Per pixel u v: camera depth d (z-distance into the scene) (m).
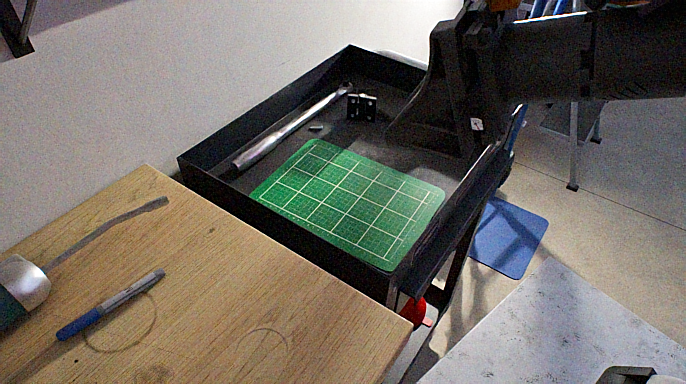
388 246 0.736
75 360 0.524
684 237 1.881
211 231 0.665
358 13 1.144
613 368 0.461
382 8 1.233
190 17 0.732
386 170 0.867
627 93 0.280
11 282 0.531
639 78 0.268
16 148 0.596
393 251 0.729
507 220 1.913
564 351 0.610
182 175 0.810
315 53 1.063
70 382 0.506
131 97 0.705
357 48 1.082
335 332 0.557
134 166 0.767
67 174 0.671
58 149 0.644
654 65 0.260
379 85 1.086
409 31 1.438
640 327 0.638
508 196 2.024
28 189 0.633
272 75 0.966
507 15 0.314
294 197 0.809
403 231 0.760
